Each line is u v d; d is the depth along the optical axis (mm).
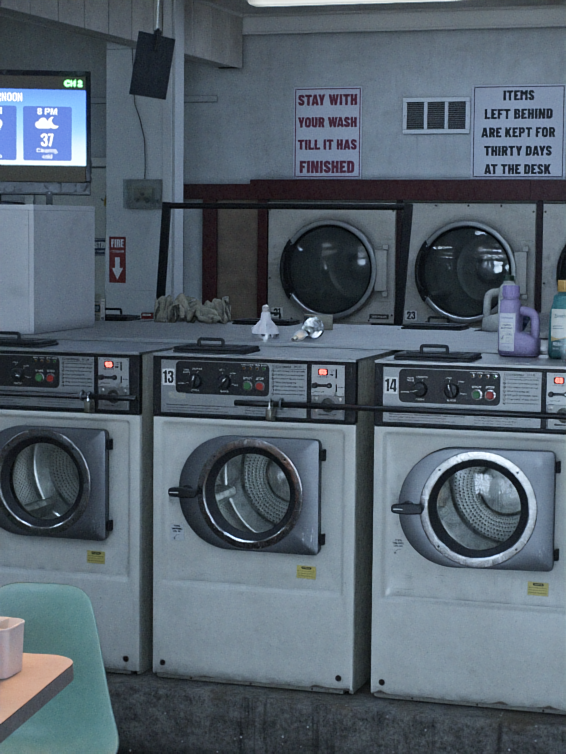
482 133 10772
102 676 4210
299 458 5471
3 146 6632
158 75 6610
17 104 6628
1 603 4304
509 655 5338
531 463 5239
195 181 11370
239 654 5606
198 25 10447
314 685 5536
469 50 10761
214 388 5566
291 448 5476
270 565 5565
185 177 11389
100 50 11501
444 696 5410
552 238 10675
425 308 10950
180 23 9979
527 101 10673
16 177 6651
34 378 5755
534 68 10649
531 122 10676
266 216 11208
